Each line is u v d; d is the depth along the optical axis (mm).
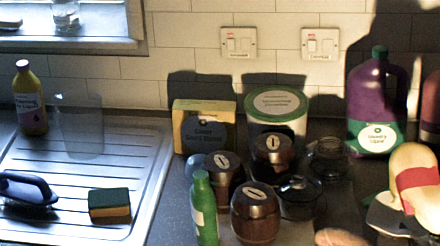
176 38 2102
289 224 1776
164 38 2112
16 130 2245
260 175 1839
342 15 1937
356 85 1837
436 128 1847
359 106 1858
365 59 1977
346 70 2007
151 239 1801
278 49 2032
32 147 2174
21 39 2227
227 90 2137
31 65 2283
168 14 2073
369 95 1833
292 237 1741
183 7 2049
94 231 1857
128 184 1982
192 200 1710
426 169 1377
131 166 2037
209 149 2014
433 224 1349
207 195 1689
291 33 2000
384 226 1706
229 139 1983
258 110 1930
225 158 1814
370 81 1819
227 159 1810
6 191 1966
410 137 1970
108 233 1844
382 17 1910
